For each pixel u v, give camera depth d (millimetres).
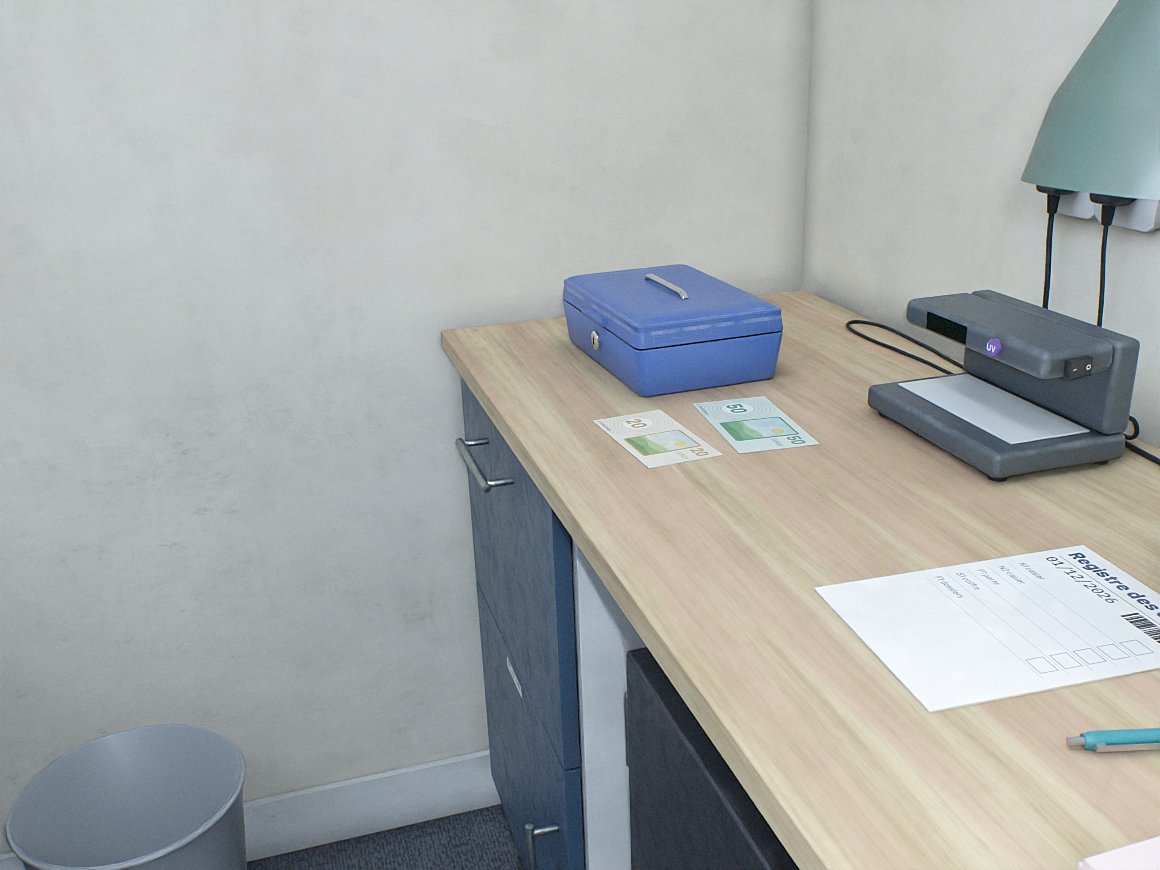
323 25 1277
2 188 1237
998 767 563
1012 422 942
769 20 1432
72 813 1394
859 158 1382
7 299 1277
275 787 1602
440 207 1388
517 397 1143
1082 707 609
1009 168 1113
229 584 1476
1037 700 616
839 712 612
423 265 1407
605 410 1096
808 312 1425
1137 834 515
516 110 1375
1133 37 491
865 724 601
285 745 1584
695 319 1114
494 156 1387
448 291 1428
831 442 994
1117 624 686
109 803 1432
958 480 905
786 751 581
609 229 1464
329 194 1343
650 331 1098
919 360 1211
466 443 1287
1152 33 485
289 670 1545
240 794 1335
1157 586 731
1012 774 558
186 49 1244
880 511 854
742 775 590
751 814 804
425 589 1565
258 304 1363
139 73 1238
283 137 1306
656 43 1399
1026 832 518
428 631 1590
